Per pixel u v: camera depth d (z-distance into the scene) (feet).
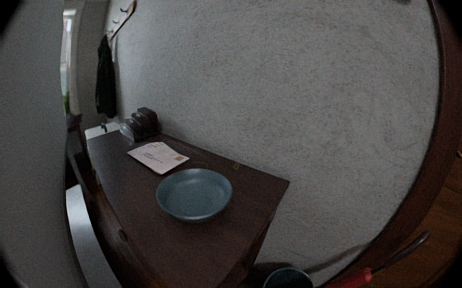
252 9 0.935
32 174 0.354
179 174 1.012
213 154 1.579
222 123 1.516
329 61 0.789
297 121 1.076
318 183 1.106
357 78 0.711
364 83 0.690
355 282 0.595
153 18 1.669
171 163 1.304
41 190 0.421
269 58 1.034
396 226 0.634
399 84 0.516
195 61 1.466
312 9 0.690
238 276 1.826
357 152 0.852
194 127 1.790
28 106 0.382
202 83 1.506
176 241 0.648
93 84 4.504
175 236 0.675
